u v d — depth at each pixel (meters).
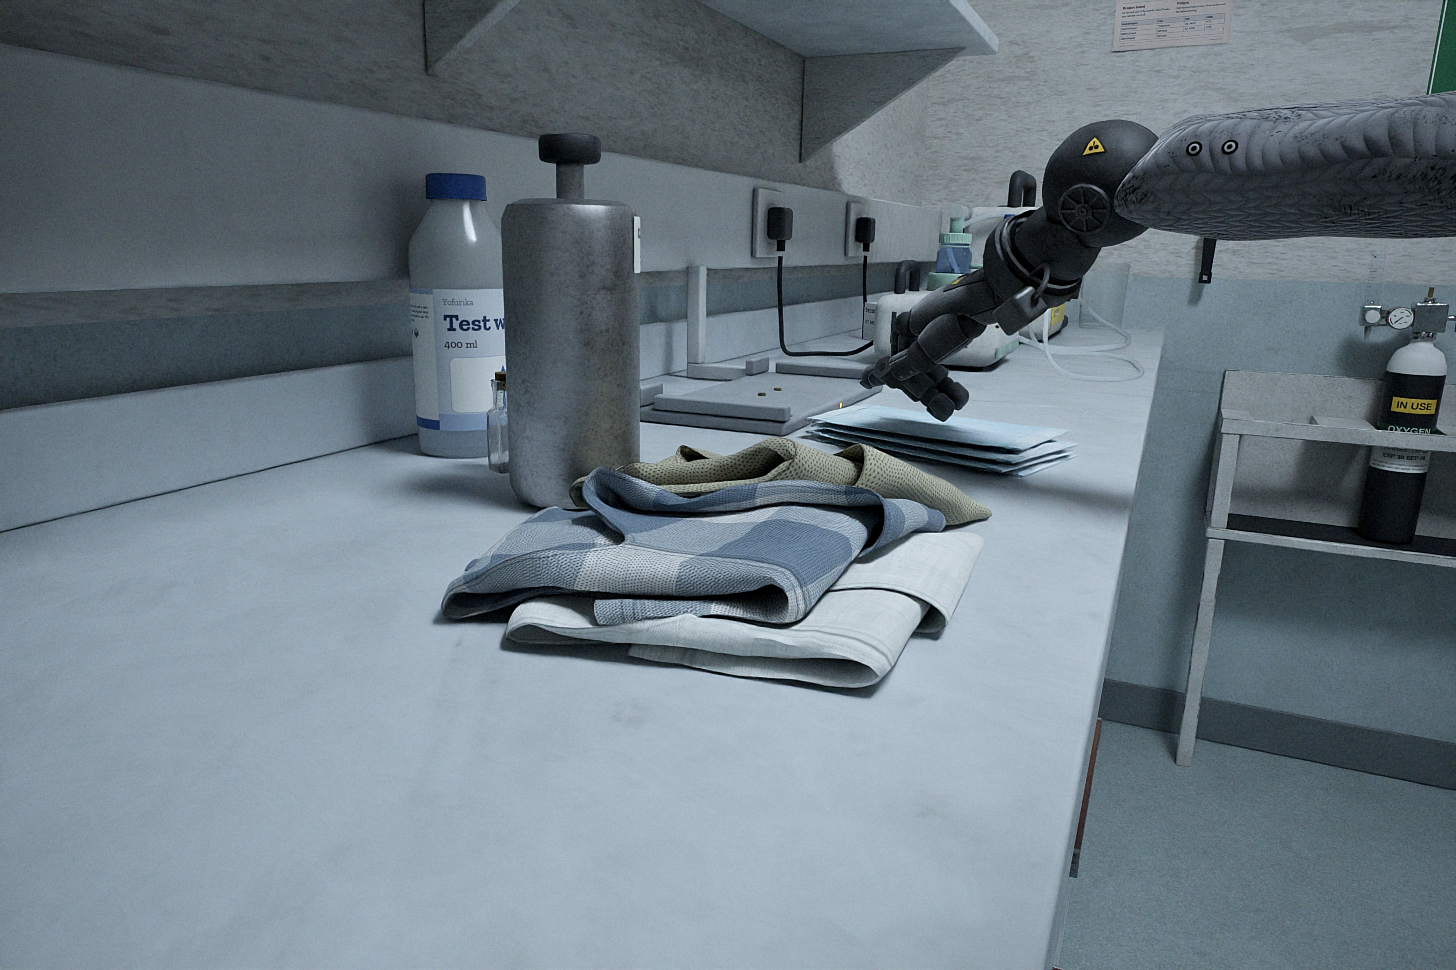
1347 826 1.831
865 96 1.401
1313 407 1.917
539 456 0.532
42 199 0.454
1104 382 1.130
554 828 0.252
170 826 0.249
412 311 0.661
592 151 0.518
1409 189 0.449
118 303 0.543
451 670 0.343
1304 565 1.995
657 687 0.333
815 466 0.440
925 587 0.383
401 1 0.707
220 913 0.218
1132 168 0.532
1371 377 1.878
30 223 0.451
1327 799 1.921
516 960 0.205
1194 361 2.001
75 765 0.277
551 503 0.538
